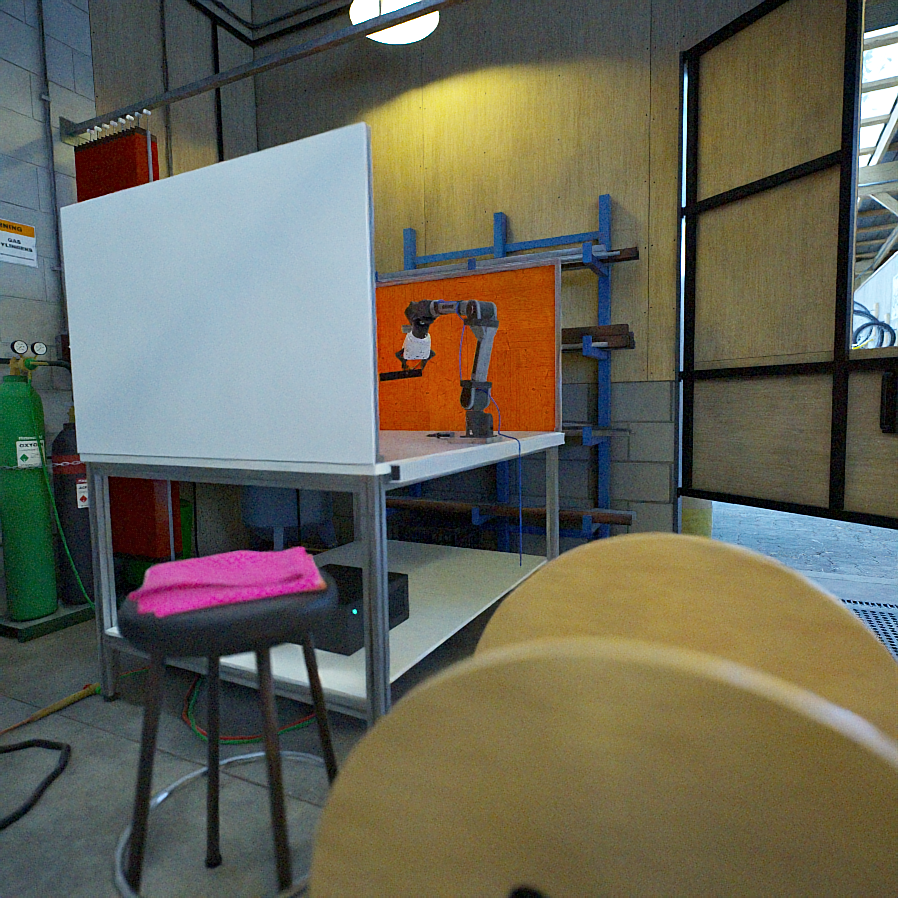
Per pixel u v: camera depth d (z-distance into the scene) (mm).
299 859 1196
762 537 3854
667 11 2735
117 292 1647
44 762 1542
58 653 2227
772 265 2395
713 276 2639
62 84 2750
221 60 3574
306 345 1353
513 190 3122
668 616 920
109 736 1657
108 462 1737
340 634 1607
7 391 2350
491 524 3279
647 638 936
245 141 3755
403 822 598
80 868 1185
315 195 1308
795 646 852
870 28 2585
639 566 932
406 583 1855
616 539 949
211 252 1468
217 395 1498
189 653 824
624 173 2872
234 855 1210
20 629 2333
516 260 2839
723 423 2633
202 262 1485
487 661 550
